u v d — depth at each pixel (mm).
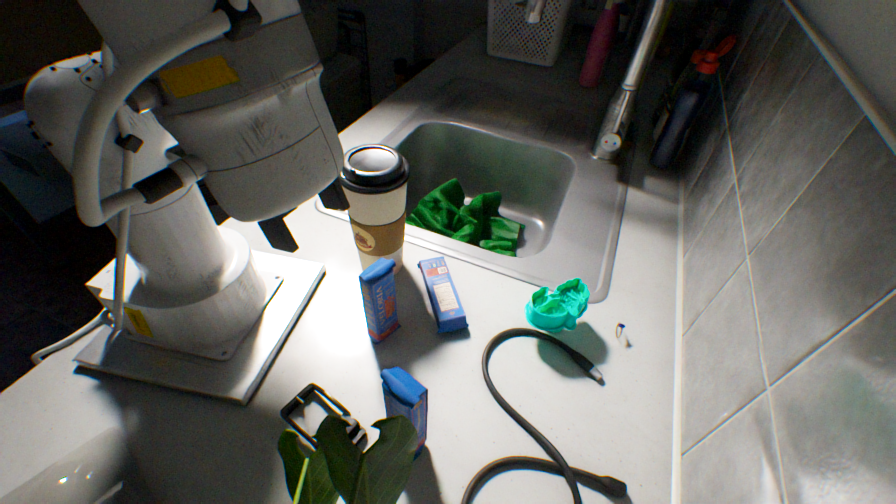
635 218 671
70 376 431
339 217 632
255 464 379
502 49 1150
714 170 591
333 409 420
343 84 1833
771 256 355
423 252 590
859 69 333
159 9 139
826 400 240
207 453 384
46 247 1621
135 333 440
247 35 151
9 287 1628
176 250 379
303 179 197
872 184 262
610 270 578
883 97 292
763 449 281
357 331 488
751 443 296
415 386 323
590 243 619
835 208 291
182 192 360
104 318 420
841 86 336
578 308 466
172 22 142
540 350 482
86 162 132
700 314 469
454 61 1133
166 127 171
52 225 1614
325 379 443
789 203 356
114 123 296
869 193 262
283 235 210
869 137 280
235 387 418
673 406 440
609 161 782
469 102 963
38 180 1747
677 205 702
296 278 526
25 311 1552
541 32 1080
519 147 842
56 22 1411
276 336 463
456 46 1221
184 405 415
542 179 865
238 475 372
